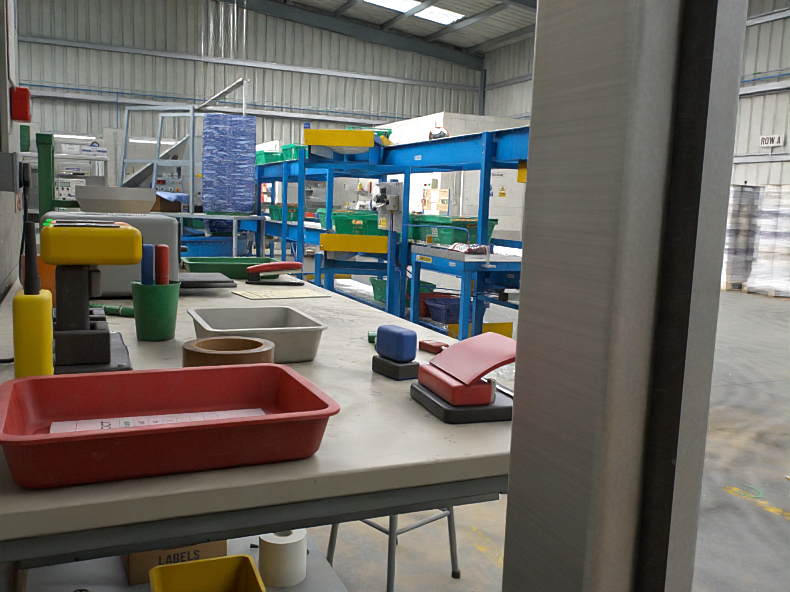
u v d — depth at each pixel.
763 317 8.354
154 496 0.535
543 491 0.332
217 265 1.930
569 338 0.313
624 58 0.280
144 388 0.711
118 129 14.775
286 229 8.947
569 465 0.314
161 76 18.183
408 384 0.888
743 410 4.292
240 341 0.883
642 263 0.291
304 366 0.963
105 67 17.656
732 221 11.145
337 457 0.625
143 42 17.943
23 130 6.025
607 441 0.297
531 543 0.342
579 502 0.308
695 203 0.286
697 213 0.286
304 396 0.678
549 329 0.326
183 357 0.822
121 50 17.742
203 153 8.717
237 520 0.568
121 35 17.728
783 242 10.434
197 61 18.480
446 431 0.708
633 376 0.296
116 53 17.711
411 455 0.637
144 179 10.990
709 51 0.278
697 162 0.284
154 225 1.499
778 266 10.481
